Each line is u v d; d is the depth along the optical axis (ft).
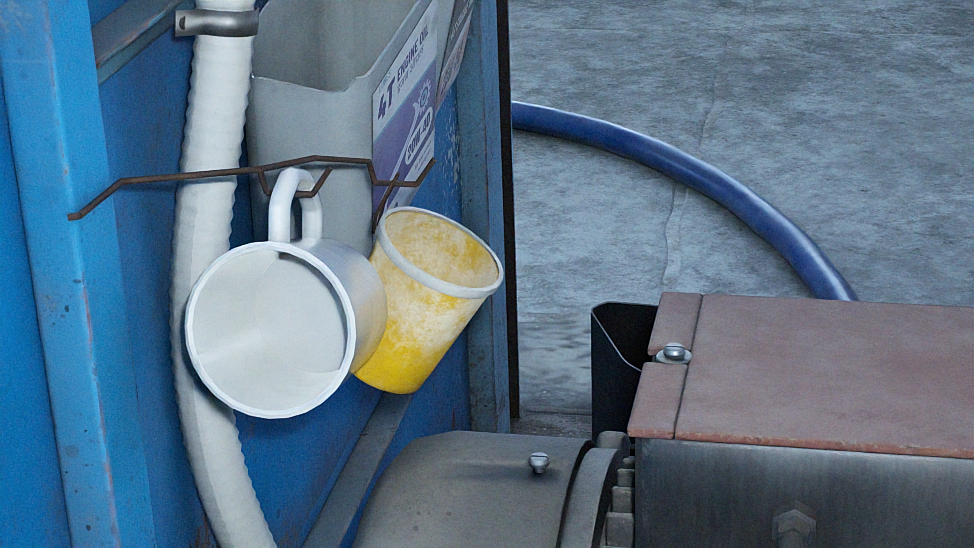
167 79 2.497
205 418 2.553
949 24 8.392
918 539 2.171
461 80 4.342
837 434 2.147
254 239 2.863
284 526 3.137
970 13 8.545
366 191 2.719
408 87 2.758
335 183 2.678
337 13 2.916
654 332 2.415
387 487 2.457
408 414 4.016
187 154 2.420
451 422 4.476
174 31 2.325
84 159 2.078
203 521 2.728
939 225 6.217
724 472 2.184
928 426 2.158
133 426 2.262
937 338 2.371
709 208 6.428
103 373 2.161
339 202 2.708
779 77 7.759
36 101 2.006
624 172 6.781
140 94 2.404
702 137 7.128
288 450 3.138
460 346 4.539
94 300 2.125
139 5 2.319
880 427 2.159
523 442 2.549
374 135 2.659
